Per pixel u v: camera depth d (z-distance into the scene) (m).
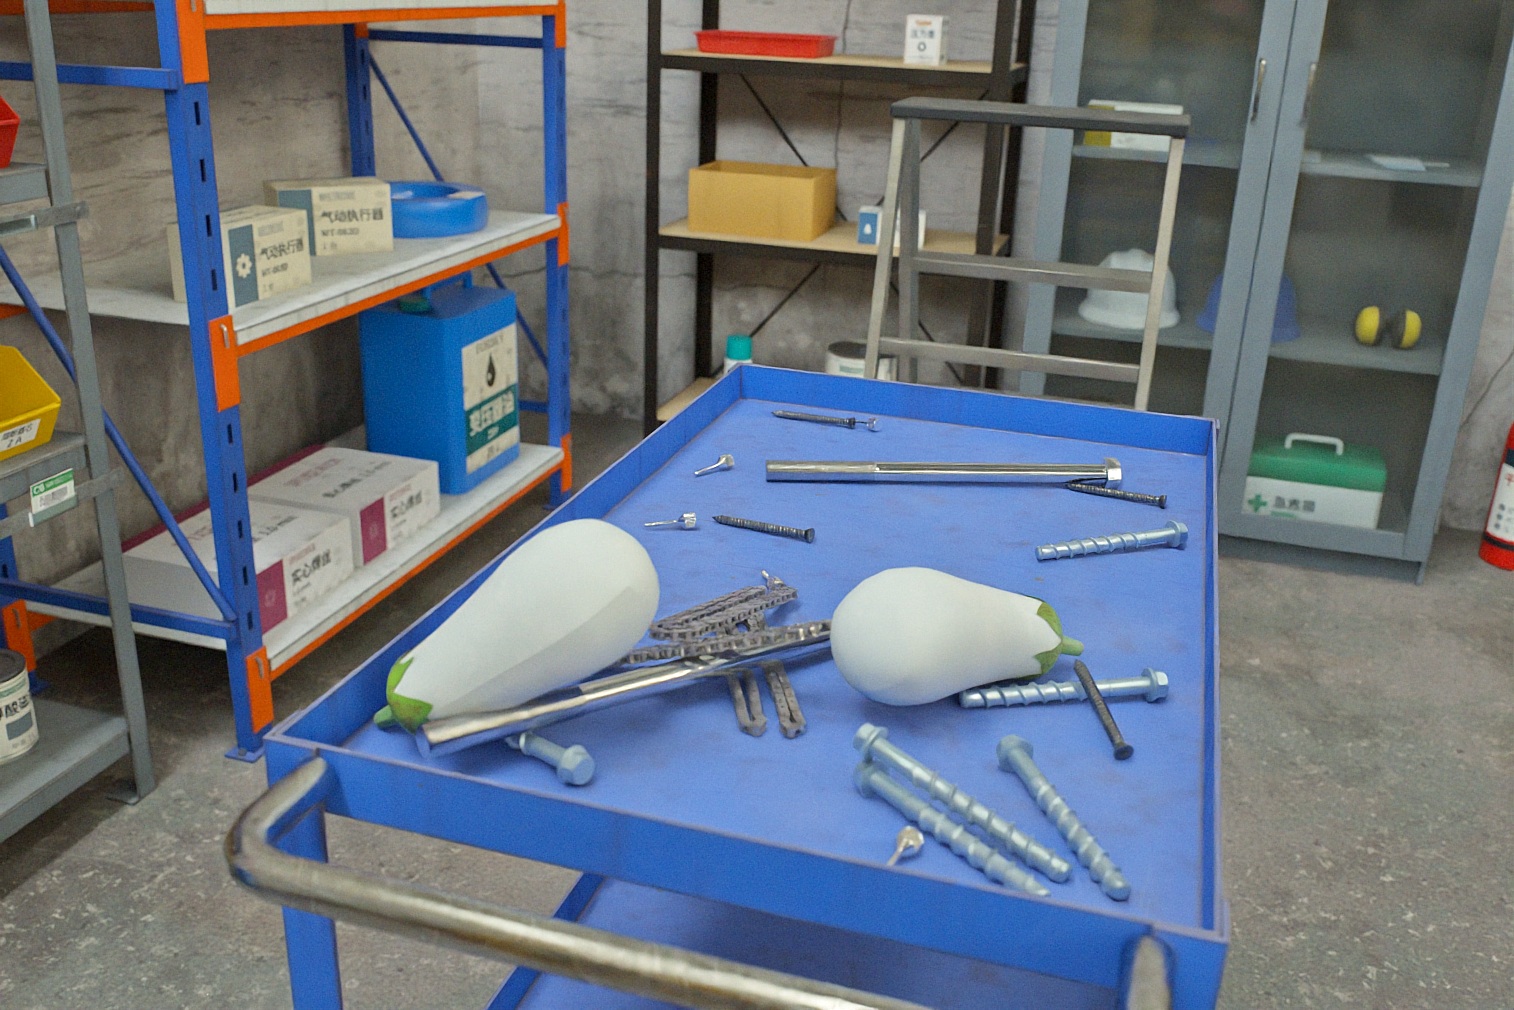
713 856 0.613
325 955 0.705
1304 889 1.929
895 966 1.067
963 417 1.282
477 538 3.002
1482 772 2.238
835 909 0.603
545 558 0.675
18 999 1.631
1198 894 0.633
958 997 1.037
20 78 1.839
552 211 2.939
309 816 0.674
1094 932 0.568
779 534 1.019
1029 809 0.694
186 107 1.802
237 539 2.037
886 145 3.377
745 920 1.113
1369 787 2.185
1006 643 0.769
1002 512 1.081
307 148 2.965
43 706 2.037
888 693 0.735
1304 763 2.247
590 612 0.669
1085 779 0.722
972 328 3.040
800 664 0.832
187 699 2.309
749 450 1.199
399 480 2.588
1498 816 2.117
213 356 1.922
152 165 2.522
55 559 2.428
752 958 1.070
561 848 0.637
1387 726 2.370
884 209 2.067
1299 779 2.200
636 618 0.684
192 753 2.154
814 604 0.912
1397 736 2.339
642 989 0.534
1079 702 0.800
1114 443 1.248
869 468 1.122
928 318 3.492
